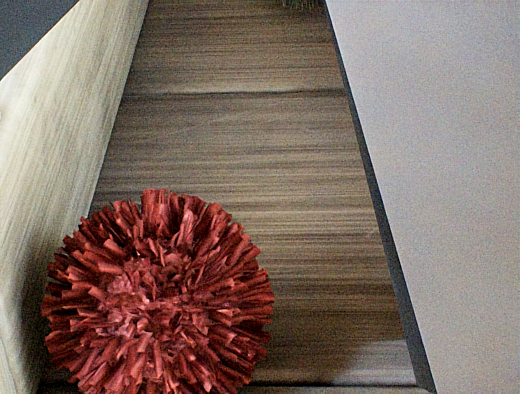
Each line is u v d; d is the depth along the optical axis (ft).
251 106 1.156
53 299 0.803
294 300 0.929
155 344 0.765
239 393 0.854
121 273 0.788
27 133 0.839
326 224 1.002
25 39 0.260
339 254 0.970
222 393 0.815
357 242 0.981
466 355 0.168
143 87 1.200
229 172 1.071
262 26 1.282
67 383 0.884
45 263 0.882
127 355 0.772
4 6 0.251
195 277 0.792
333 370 0.867
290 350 0.885
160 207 0.811
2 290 0.777
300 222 1.007
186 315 0.782
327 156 1.081
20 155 0.822
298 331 0.901
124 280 0.785
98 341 0.777
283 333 0.900
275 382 0.870
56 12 0.264
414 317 0.176
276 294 0.936
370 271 0.951
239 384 0.846
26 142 0.837
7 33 0.255
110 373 0.790
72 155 0.968
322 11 1.300
